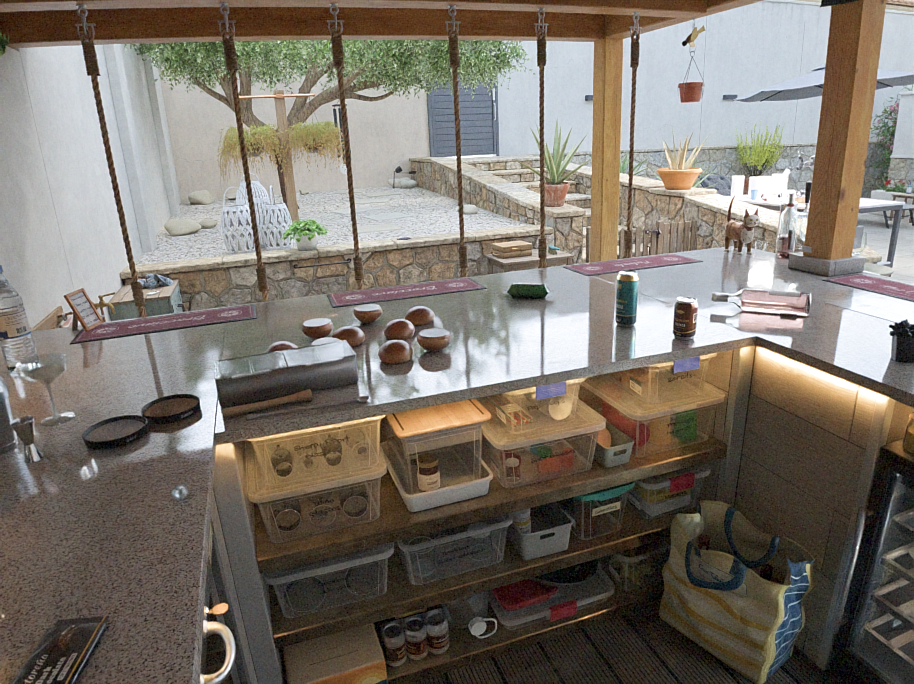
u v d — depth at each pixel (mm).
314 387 1473
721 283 2329
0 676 674
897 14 12249
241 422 1323
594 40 3652
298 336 1914
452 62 2528
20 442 1268
